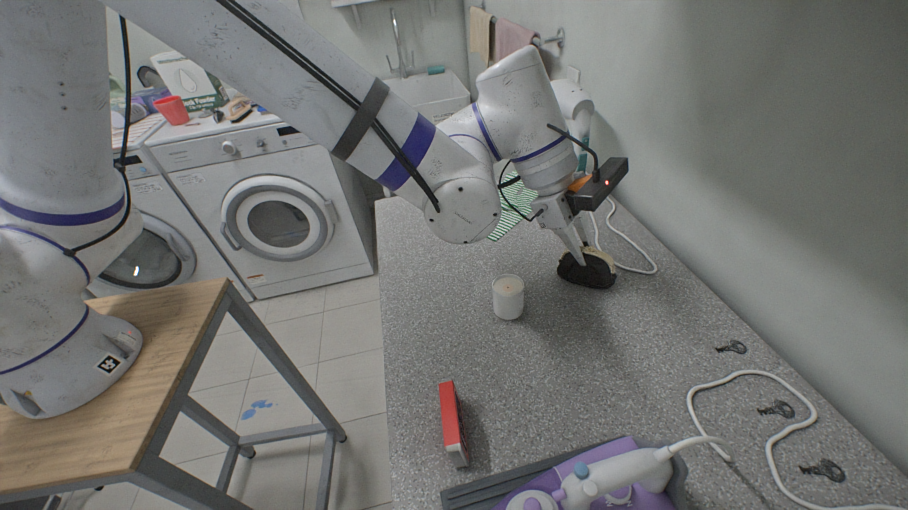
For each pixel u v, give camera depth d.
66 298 0.607
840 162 0.426
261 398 1.619
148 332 0.740
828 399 0.500
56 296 0.590
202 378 1.739
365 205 2.419
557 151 0.536
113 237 0.681
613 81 0.822
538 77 0.501
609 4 0.777
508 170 1.844
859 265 0.430
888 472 0.421
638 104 0.755
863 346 0.444
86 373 0.619
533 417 0.517
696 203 0.658
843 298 0.454
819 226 0.464
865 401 0.455
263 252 1.830
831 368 0.487
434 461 0.488
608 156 0.909
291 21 0.341
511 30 1.150
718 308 0.617
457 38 2.113
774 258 0.533
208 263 1.858
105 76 0.518
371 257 2.180
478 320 0.659
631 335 0.598
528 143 0.532
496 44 1.327
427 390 0.567
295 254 1.880
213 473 1.399
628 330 0.606
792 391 0.497
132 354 0.686
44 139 0.507
